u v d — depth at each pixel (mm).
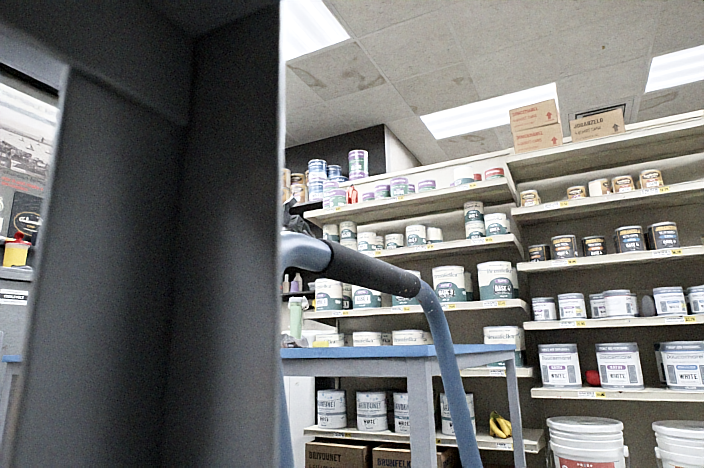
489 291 2263
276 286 105
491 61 3419
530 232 2614
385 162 4219
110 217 106
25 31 90
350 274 395
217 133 123
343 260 376
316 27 3015
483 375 2170
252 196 113
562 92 3863
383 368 883
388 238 2706
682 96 3967
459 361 1084
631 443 2201
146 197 115
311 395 2794
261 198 111
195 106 130
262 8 125
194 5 121
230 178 117
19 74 2650
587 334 2380
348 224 2852
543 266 2154
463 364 1116
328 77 3573
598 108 4138
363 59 3361
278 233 108
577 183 2555
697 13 2966
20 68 2628
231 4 121
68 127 99
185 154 127
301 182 4411
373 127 4358
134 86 112
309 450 2462
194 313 113
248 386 102
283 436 247
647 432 2182
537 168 2461
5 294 1866
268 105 117
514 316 2560
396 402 2373
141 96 114
